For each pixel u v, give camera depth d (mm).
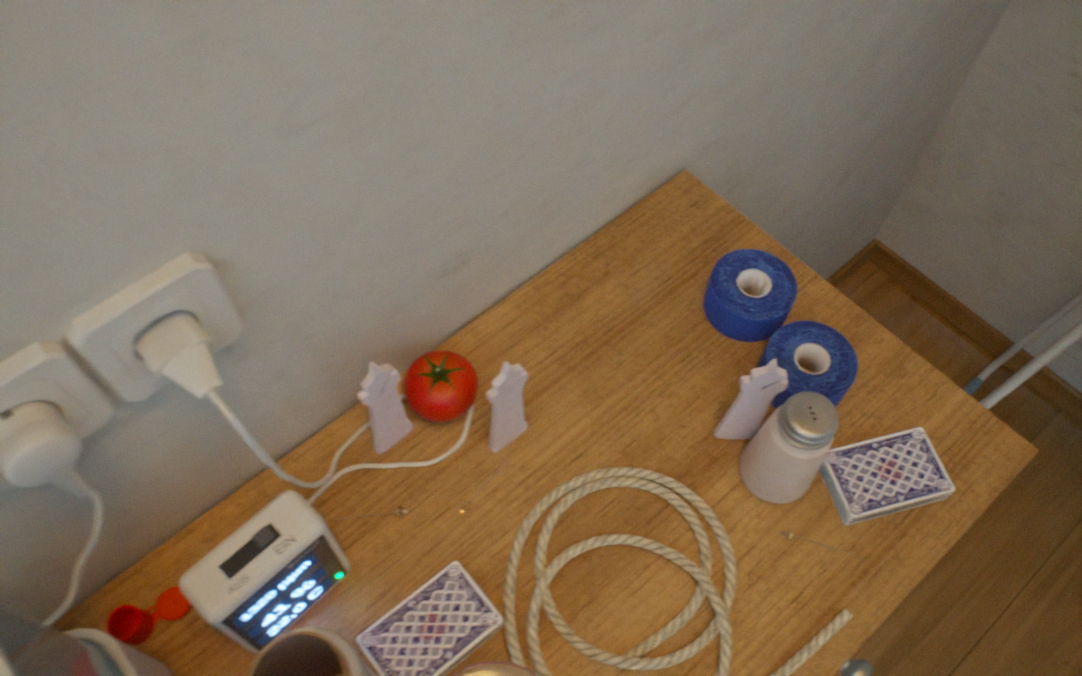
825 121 1061
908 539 672
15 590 581
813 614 642
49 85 361
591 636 632
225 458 648
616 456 703
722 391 734
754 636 634
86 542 599
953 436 716
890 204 1636
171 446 591
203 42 397
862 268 1780
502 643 628
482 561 658
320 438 706
